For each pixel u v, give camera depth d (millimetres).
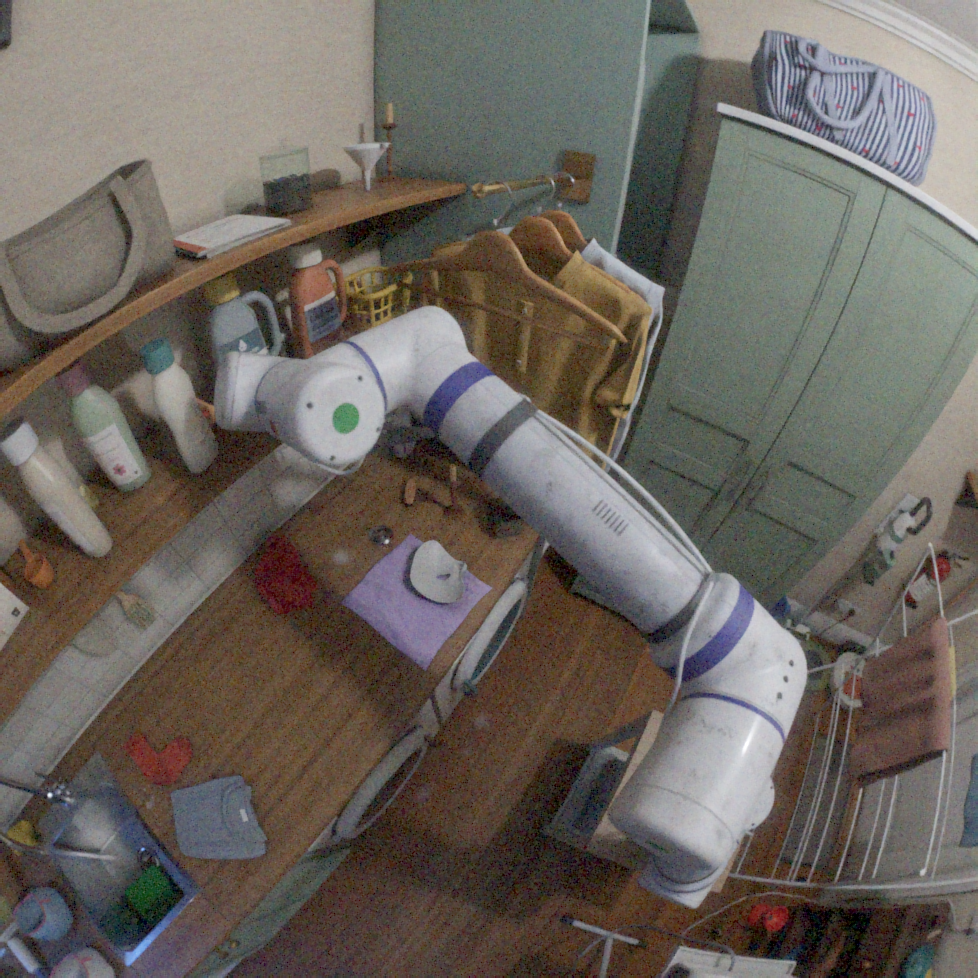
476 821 1259
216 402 466
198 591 917
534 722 1567
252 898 451
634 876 1066
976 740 620
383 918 923
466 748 1477
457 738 1505
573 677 1713
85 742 578
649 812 263
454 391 446
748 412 996
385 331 458
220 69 415
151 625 791
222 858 499
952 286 475
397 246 993
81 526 413
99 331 329
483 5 483
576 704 1624
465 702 1619
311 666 860
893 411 729
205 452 592
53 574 419
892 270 565
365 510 1190
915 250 501
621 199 660
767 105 596
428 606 996
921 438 699
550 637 1849
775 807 1187
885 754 528
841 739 1353
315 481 1208
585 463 429
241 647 865
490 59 569
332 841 888
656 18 652
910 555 1235
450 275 765
